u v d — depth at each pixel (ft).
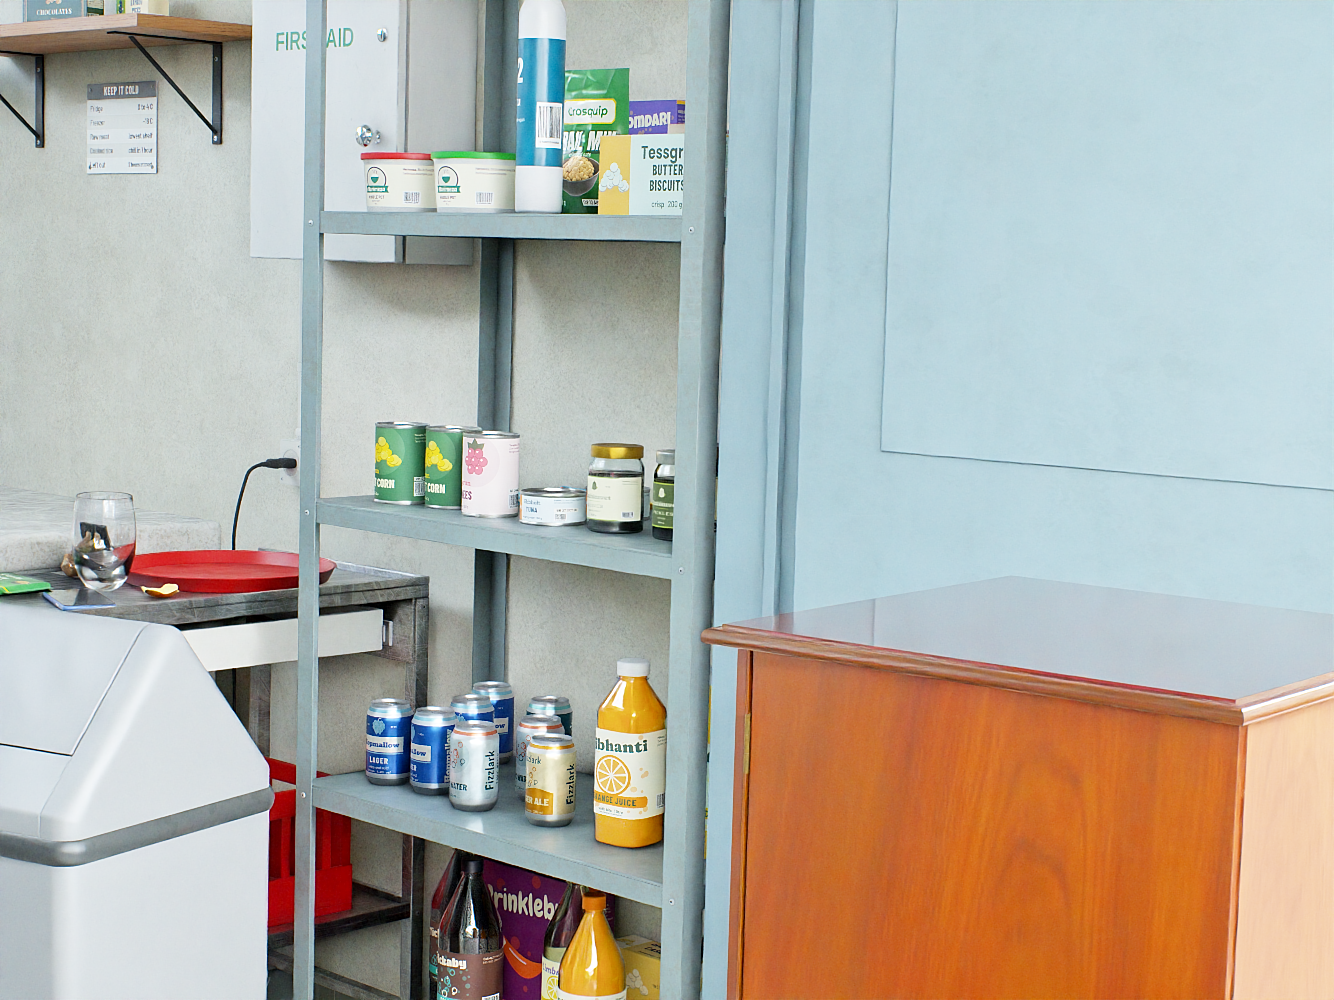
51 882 8.822
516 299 11.616
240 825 9.634
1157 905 4.437
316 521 10.870
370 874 12.649
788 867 4.965
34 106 14.554
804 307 8.602
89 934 8.909
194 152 13.418
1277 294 7.477
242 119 13.089
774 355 8.842
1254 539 7.585
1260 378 7.529
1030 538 8.086
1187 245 7.655
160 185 13.667
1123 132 7.770
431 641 12.199
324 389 12.707
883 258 8.381
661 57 10.851
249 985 9.761
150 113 13.676
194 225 13.455
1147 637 4.984
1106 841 4.495
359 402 12.506
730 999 5.082
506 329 11.644
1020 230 8.026
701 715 9.329
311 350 10.816
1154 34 7.681
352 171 11.654
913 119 8.259
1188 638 4.986
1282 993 4.564
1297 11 7.380
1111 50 7.778
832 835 4.890
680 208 9.480
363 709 12.617
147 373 13.858
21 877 8.895
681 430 9.222
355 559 12.598
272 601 11.143
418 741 10.826
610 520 9.894
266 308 13.026
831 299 8.527
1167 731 4.402
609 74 10.097
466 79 11.679
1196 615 5.323
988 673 4.575
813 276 8.569
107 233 14.071
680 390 9.215
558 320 11.417
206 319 13.422
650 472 11.039
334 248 11.784
